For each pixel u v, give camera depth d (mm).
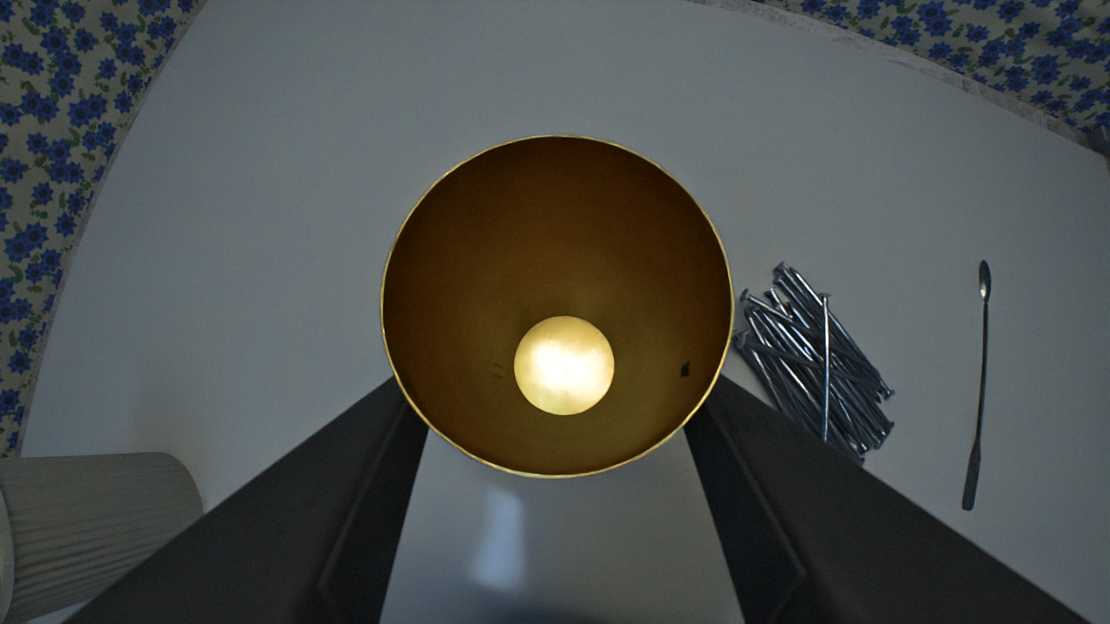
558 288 195
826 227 252
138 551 169
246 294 255
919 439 220
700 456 91
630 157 97
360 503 63
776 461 69
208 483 228
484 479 227
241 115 289
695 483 223
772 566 55
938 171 260
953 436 219
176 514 202
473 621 209
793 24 295
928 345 233
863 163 262
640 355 169
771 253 249
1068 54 219
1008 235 247
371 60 293
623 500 222
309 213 265
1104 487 201
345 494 63
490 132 273
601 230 136
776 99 274
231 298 255
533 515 222
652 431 93
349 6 310
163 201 276
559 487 225
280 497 60
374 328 247
